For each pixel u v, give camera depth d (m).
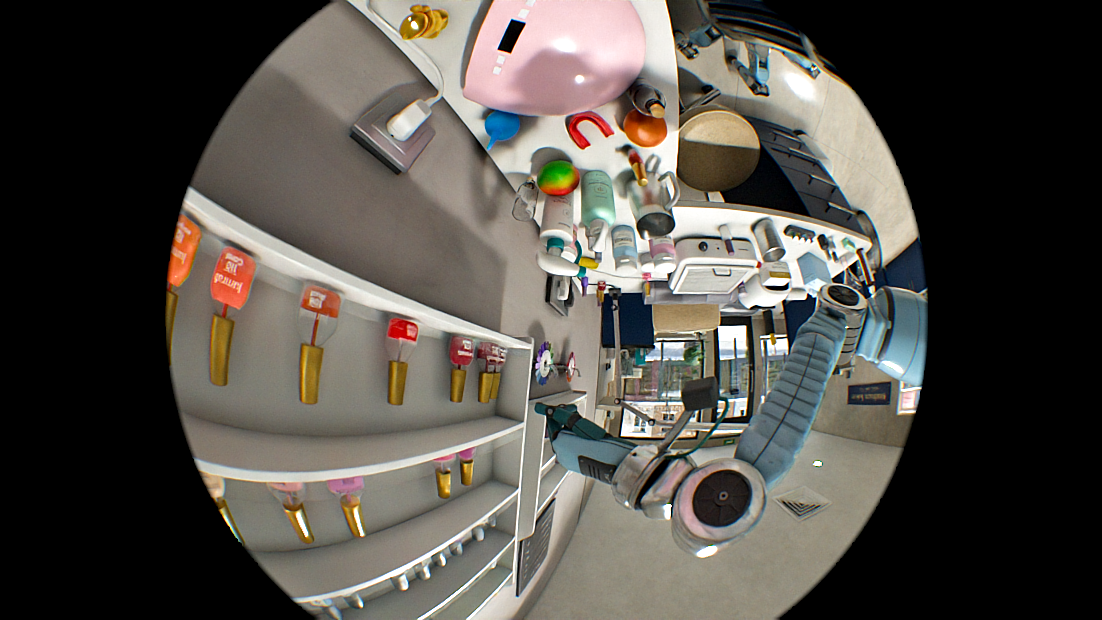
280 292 0.066
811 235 0.217
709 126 0.298
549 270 0.335
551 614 0.298
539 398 0.518
